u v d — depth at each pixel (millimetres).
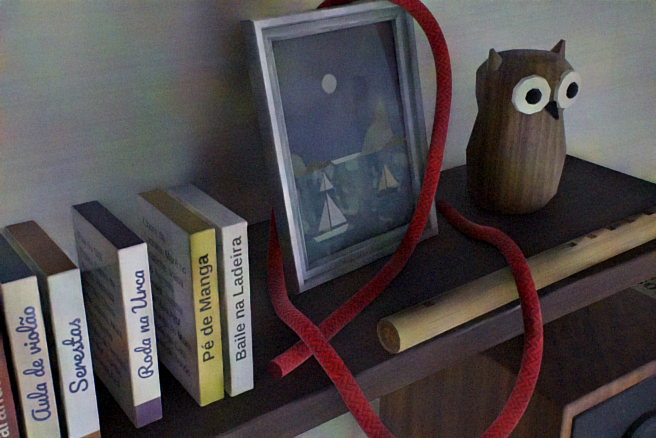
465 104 801
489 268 602
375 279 563
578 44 869
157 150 621
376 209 613
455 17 754
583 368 659
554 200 720
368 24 590
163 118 615
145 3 577
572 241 594
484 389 685
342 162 587
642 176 1029
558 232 660
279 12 642
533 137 656
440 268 602
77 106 574
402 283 581
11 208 572
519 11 800
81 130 581
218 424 440
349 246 599
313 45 560
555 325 717
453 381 718
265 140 540
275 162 539
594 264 602
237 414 447
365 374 484
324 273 576
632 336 702
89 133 585
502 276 546
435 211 643
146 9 579
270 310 548
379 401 830
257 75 526
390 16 595
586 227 668
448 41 759
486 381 680
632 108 966
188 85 618
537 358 520
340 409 481
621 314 735
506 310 548
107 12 564
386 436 465
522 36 815
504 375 660
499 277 544
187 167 641
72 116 574
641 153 1010
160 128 616
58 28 549
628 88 948
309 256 575
